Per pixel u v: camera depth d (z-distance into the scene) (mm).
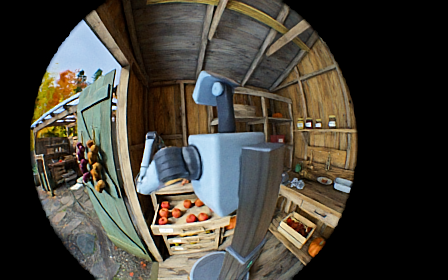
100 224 1065
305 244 365
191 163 298
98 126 587
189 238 842
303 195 492
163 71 1012
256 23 464
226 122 365
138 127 977
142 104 1094
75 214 980
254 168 234
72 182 2205
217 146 255
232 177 285
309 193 473
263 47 675
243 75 1133
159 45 704
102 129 583
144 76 930
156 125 1215
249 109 923
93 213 1256
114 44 331
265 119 923
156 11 384
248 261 227
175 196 923
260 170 219
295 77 827
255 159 231
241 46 744
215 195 267
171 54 825
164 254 838
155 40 644
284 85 1016
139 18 401
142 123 1101
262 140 363
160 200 847
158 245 916
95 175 531
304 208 469
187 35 649
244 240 245
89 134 609
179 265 696
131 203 643
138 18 398
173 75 1092
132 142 821
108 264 451
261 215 209
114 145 2048
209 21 487
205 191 306
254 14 328
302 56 566
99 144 598
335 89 322
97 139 598
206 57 899
